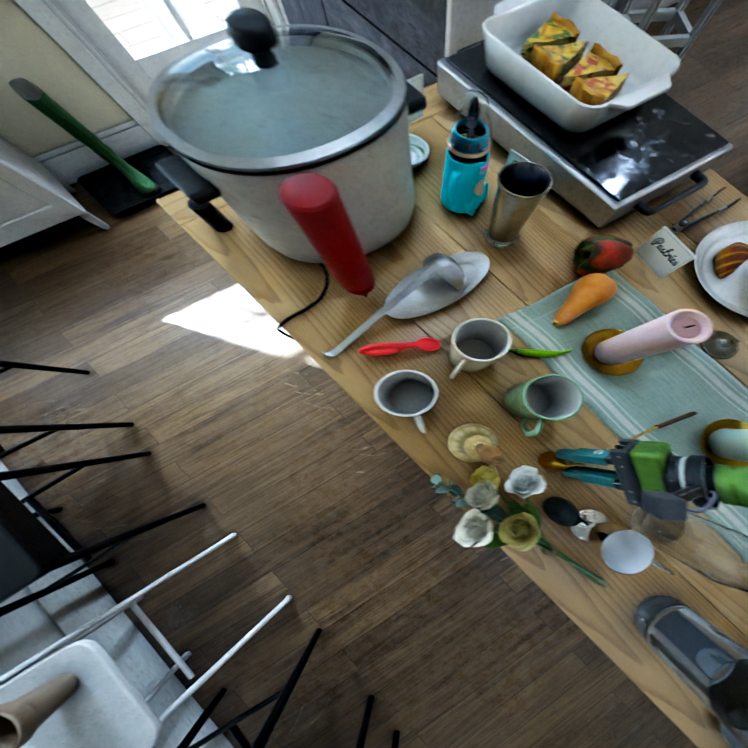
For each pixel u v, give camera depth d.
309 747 0.946
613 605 0.378
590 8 0.422
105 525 1.032
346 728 0.960
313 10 0.677
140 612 0.819
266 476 1.086
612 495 0.403
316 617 1.012
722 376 0.439
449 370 0.423
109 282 1.189
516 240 0.459
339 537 1.061
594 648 1.035
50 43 0.939
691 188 0.448
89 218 1.156
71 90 1.043
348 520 1.072
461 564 1.064
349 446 1.119
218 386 1.136
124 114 1.163
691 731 0.357
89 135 1.076
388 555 1.058
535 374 0.428
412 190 0.400
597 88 0.404
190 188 0.290
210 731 0.924
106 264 1.202
